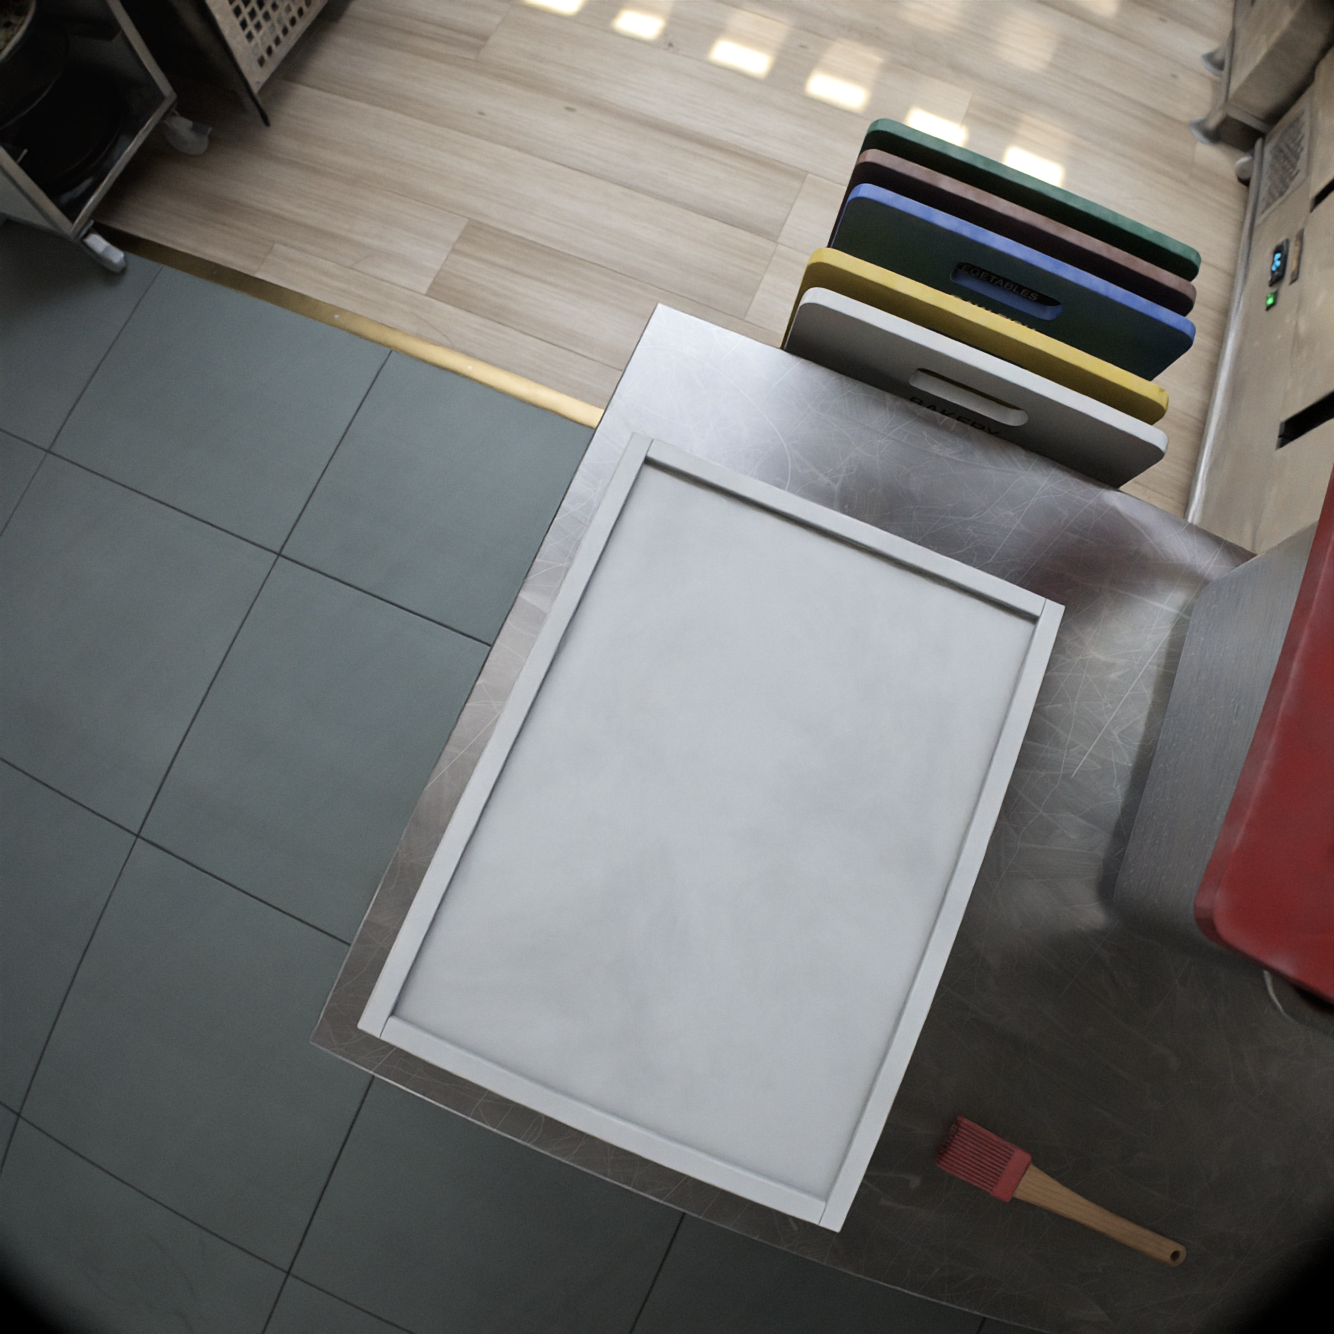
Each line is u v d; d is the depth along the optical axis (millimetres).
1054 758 564
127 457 1503
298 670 1426
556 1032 448
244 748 1396
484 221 1622
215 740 1397
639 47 1728
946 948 455
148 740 1394
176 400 1529
